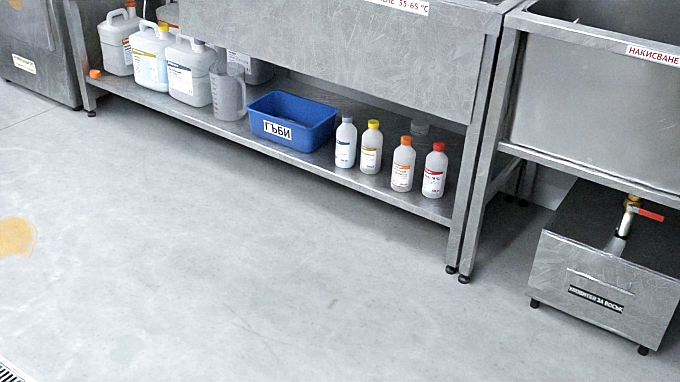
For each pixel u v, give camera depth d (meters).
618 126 1.613
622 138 1.621
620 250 1.755
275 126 2.318
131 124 2.852
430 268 2.124
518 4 1.671
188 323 1.878
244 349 1.805
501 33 1.635
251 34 2.109
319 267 2.106
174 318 1.892
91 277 2.023
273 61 2.108
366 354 1.807
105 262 2.085
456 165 2.284
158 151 2.670
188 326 1.868
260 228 2.266
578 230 1.823
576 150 1.705
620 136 1.621
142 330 1.848
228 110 2.564
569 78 1.626
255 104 2.398
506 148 1.800
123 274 2.041
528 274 2.118
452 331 1.893
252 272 2.073
